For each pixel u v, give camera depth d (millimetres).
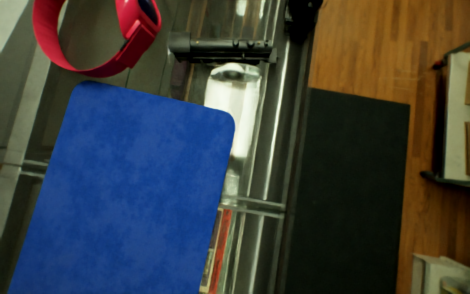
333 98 1325
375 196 1266
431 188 1283
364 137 1303
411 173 1290
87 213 313
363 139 1300
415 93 1346
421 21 1401
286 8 325
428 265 1124
